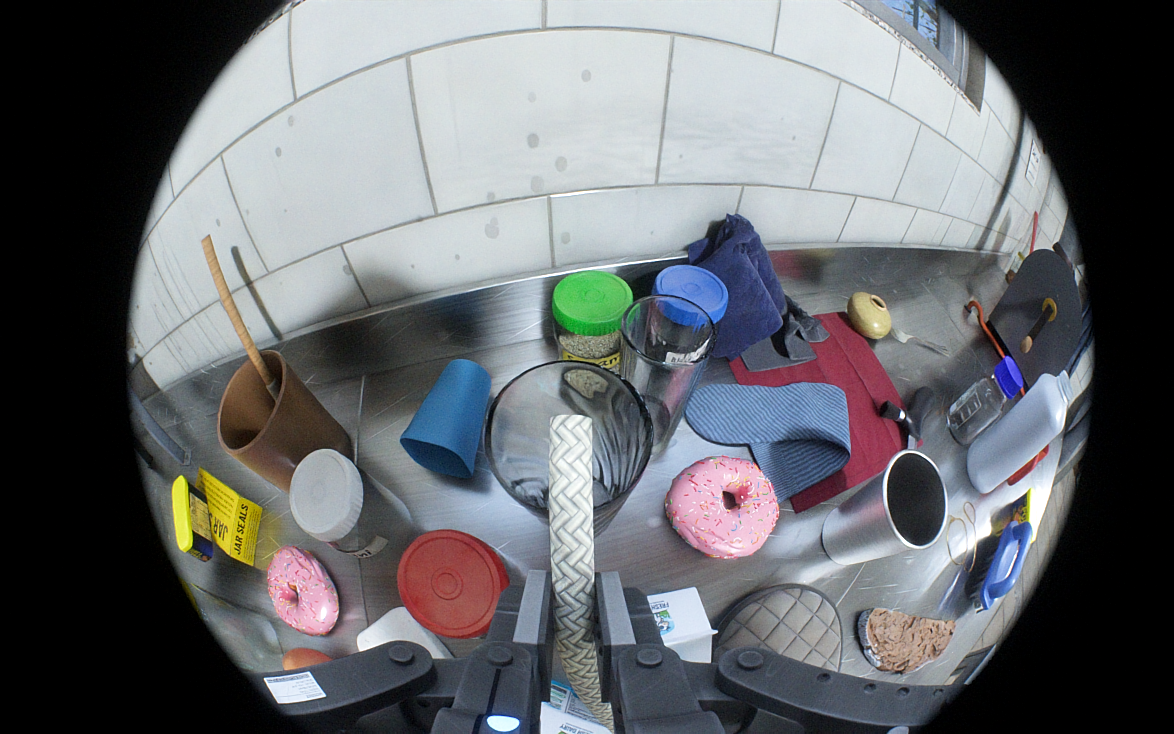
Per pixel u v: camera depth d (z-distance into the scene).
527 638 0.058
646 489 0.317
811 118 0.279
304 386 0.252
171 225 0.114
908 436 0.336
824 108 0.269
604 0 0.167
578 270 0.358
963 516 0.270
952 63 0.207
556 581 0.083
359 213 0.245
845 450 0.327
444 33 0.157
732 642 0.209
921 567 0.243
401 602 0.231
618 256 0.375
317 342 0.311
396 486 0.299
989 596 0.158
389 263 0.295
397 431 0.335
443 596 0.162
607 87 0.230
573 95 0.230
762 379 0.395
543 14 0.169
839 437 0.329
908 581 0.237
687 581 0.265
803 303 0.483
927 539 0.180
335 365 0.345
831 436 0.332
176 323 0.188
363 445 0.321
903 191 0.383
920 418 0.339
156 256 0.112
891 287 0.538
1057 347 0.265
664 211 0.344
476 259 0.327
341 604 0.214
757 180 0.335
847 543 0.239
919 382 0.403
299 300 0.278
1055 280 0.244
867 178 0.355
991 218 0.493
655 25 0.191
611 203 0.322
